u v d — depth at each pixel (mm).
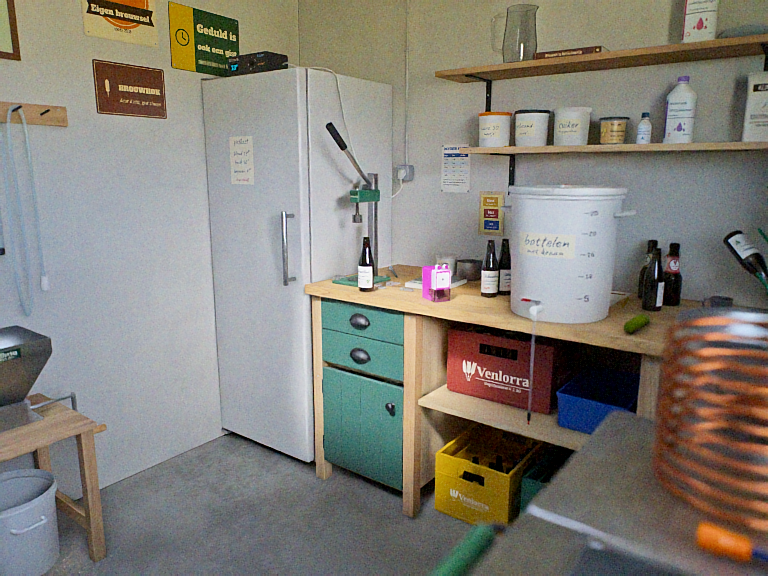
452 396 2160
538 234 1718
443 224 2639
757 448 686
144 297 2458
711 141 1957
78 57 2126
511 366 2039
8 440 1756
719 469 854
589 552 683
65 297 2195
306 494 2372
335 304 2271
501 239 2478
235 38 2659
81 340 2264
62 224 2153
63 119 2092
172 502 2312
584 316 1738
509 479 2037
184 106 2499
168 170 2475
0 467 2084
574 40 2169
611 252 1737
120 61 2252
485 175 2475
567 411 1877
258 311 2554
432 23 2510
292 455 2572
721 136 1937
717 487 806
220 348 2766
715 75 1920
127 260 2376
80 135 2166
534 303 1770
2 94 1946
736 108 1900
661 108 2031
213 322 2763
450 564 718
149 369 2519
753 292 1954
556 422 1941
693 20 1809
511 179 2399
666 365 811
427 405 2107
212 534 2110
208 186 2624
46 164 2084
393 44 2645
